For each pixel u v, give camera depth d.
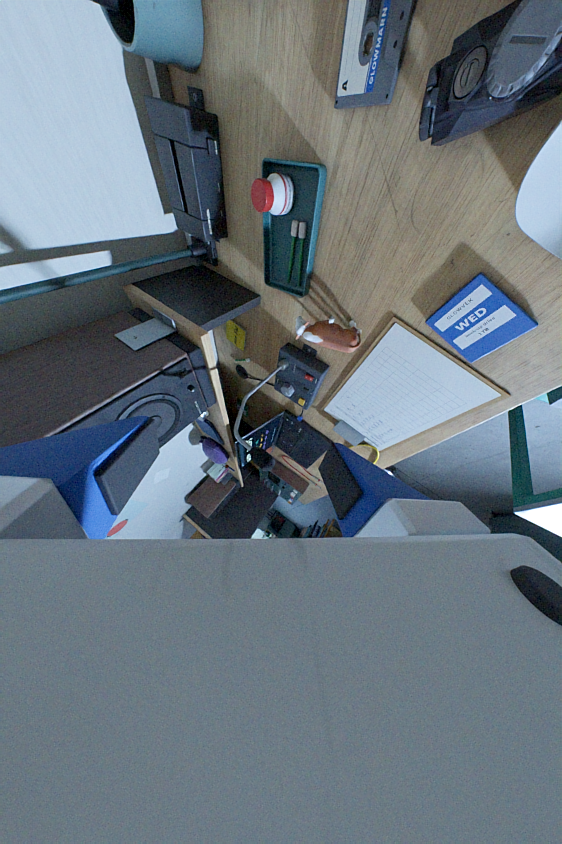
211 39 0.214
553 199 0.157
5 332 0.281
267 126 0.237
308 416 0.632
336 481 0.075
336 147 0.217
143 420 0.062
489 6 0.133
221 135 0.268
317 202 0.246
